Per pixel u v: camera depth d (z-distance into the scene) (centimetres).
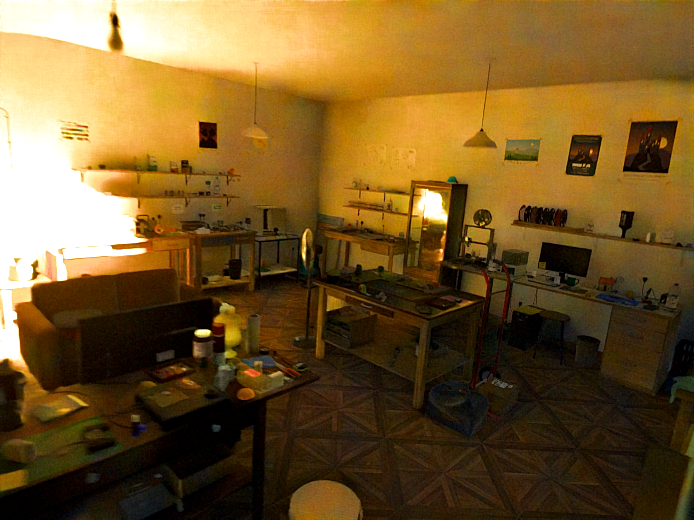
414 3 291.9
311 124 728.7
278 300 605.2
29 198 478.9
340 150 720.9
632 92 436.9
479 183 559.0
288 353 440.3
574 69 414.8
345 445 301.8
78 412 190.1
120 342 239.7
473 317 395.8
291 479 266.0
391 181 655.2
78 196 499.5
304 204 751.0
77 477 163.1
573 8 278.2
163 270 417.6
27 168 472.6
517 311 488.0
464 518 245.0
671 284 431.2
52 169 488.6
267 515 237.8
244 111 638.8
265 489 256.5
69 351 320.2
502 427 336.1
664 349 391.6
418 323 346.7
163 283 414.0
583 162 473.7
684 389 225.4
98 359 231.1
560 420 351.4
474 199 566.0
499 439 320.6
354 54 428.3
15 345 417.4
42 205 488.5
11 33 442.2
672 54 349.0
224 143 626.6
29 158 472.2
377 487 264.2
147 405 190.2
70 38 460.6
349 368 416.7
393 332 454.5
